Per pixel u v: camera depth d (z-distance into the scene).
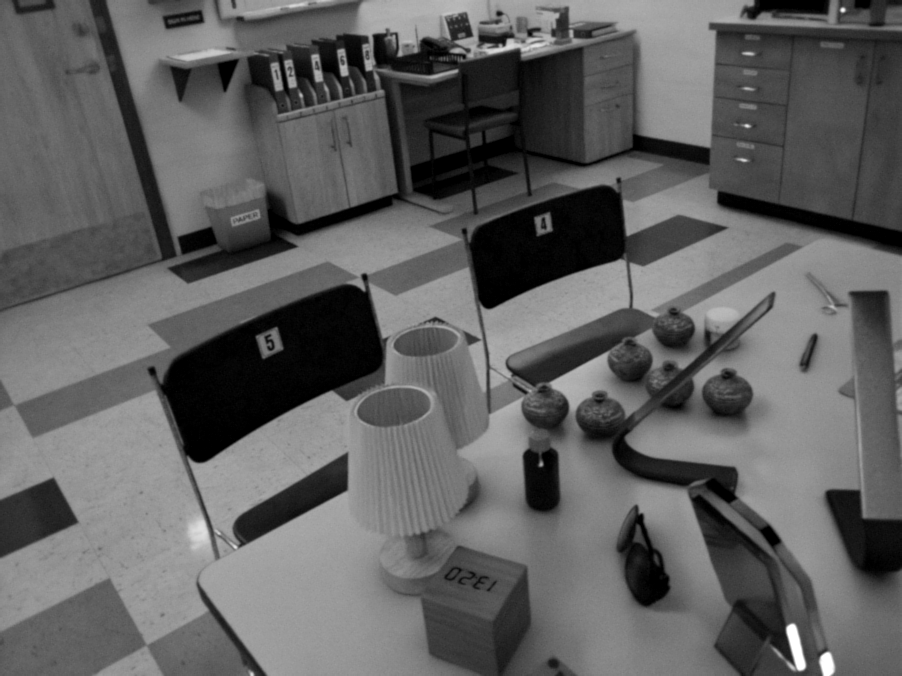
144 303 3.833
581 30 4.698
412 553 1.030
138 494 2.514
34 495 2.565
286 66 4.072
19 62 3.638
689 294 3.344
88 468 2.667
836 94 3.452
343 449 2.617
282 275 3.967
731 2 4.343
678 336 1.459
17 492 2.588
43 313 3.849
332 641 0.965
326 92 4.248
